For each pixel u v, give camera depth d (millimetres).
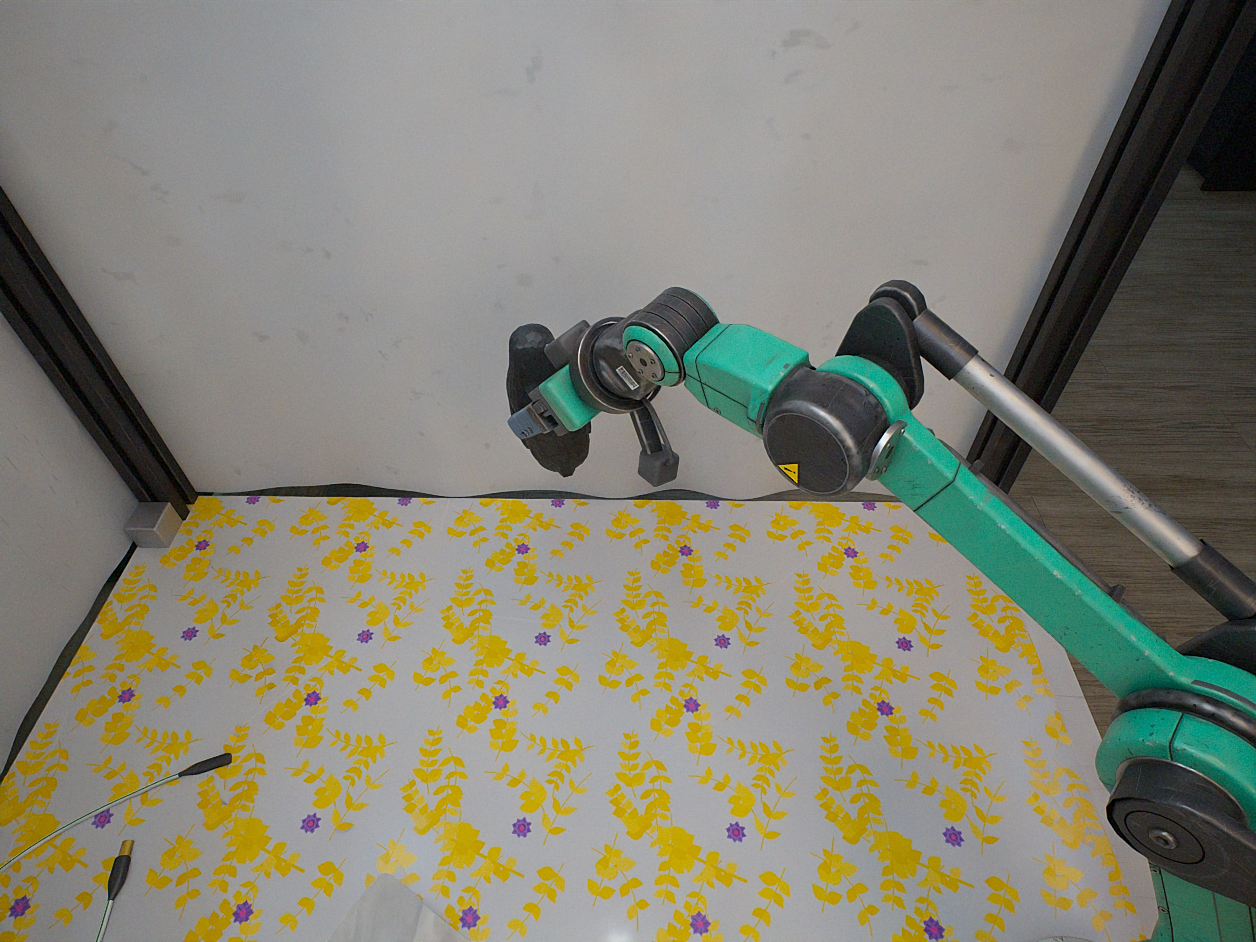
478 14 549
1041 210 642
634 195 637
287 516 900
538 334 526
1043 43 551
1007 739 705
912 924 604
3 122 604
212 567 851
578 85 574
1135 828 303
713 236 672
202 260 704
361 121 597
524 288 716
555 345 479
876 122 597
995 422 785
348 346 771
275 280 722
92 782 689
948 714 722
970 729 712
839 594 815
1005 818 657
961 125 601
